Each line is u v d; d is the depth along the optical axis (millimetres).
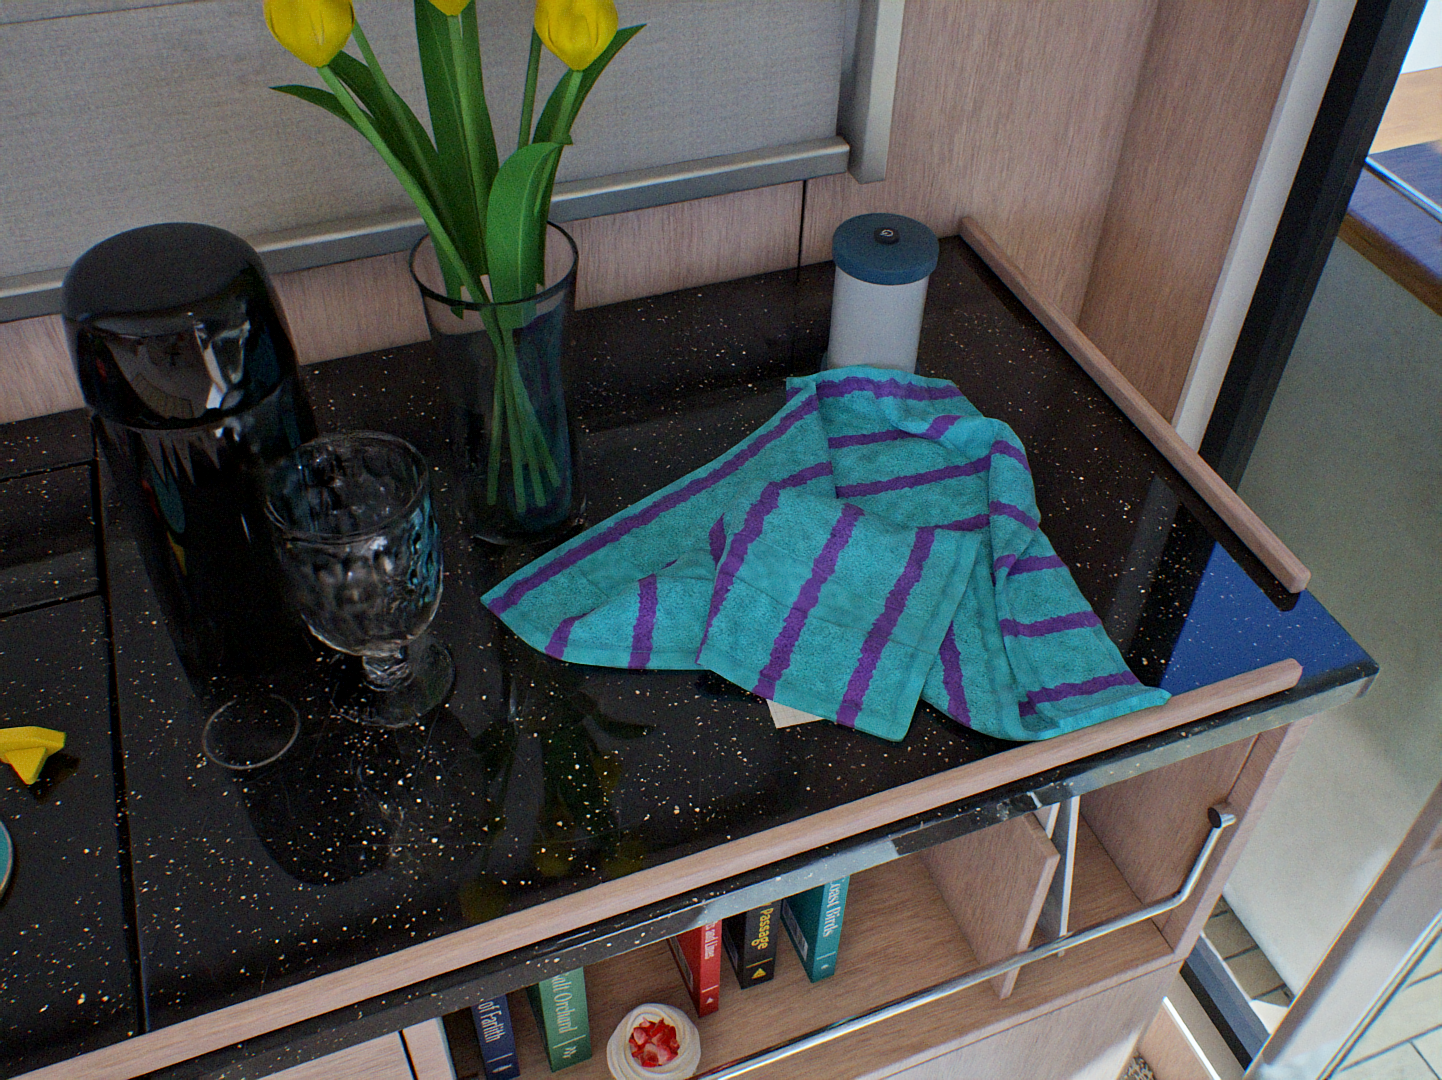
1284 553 855
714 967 968
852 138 1006
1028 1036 1064
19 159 805
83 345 629
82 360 636
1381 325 1208
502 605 820
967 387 996
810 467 896
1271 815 1534
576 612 816
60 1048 619
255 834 704
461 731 756
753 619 798
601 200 955
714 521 878
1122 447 953
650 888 671
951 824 734
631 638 795
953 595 826
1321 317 1275
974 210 1144
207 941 660
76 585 826
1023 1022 1041
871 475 916
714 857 683
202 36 798
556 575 839
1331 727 1401
